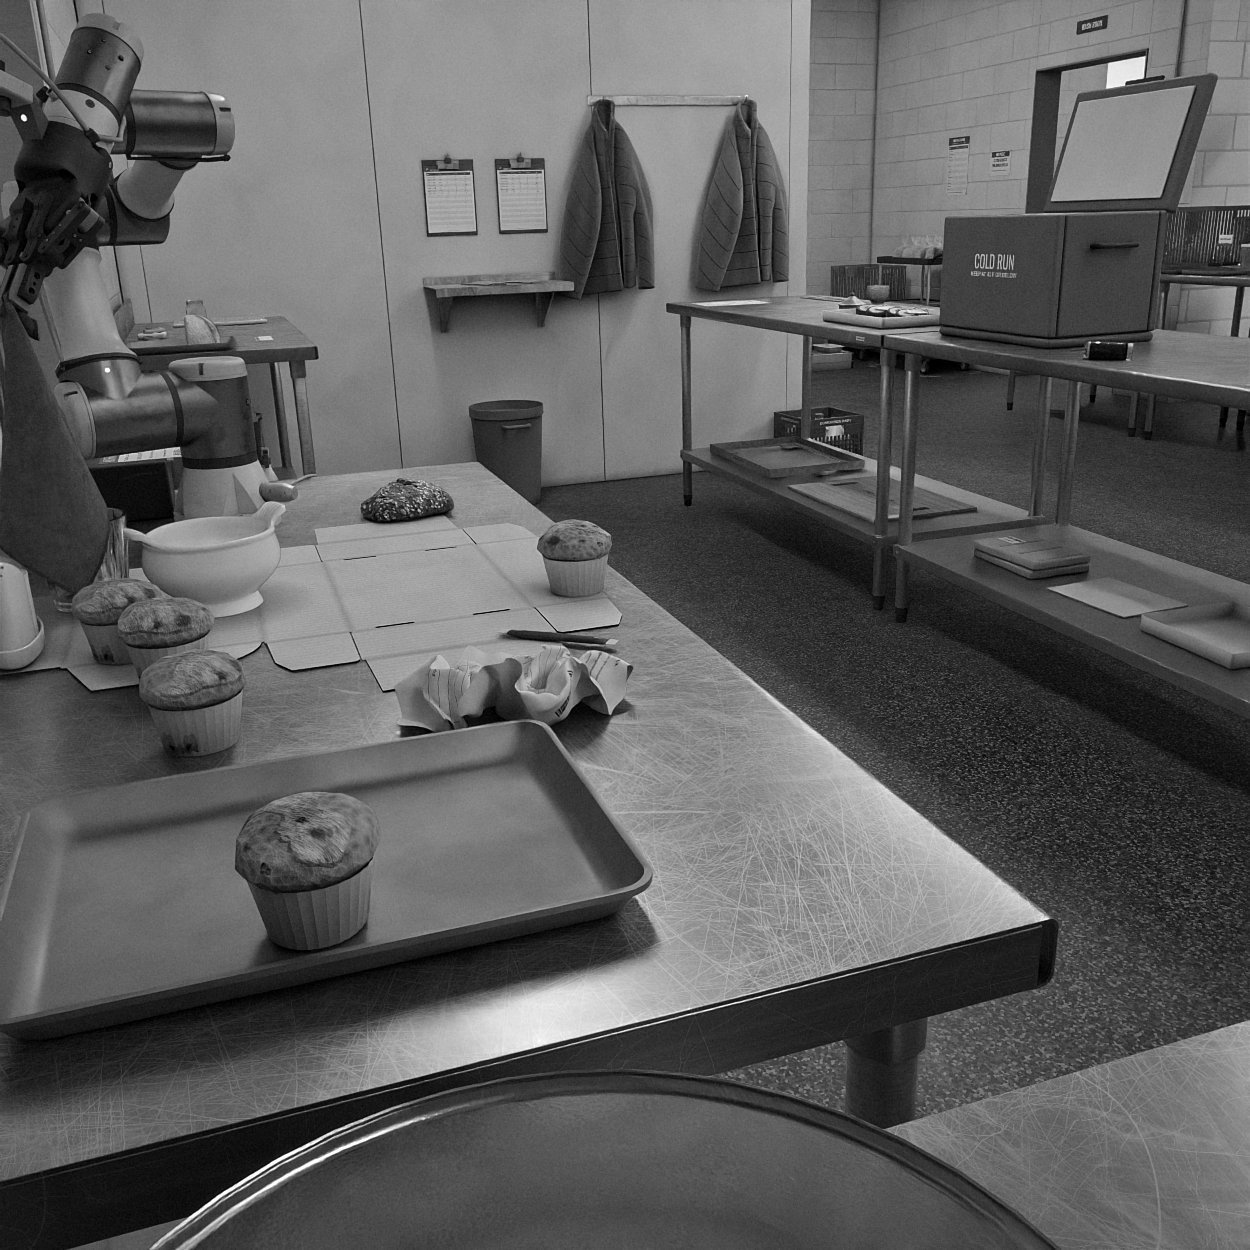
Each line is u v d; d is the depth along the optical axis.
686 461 5.317
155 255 4.984
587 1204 0.355
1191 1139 0.460
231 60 4.864
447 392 5.555
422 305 5.401
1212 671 2.642
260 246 5.106
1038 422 3.898
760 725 0.868
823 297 5.082
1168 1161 0.449
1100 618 3.002
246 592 1.148
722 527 4.995
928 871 0.670
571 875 0.674
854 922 0.624
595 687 0.893
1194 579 3.286
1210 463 5.908
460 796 0.771
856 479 4.583
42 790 0.802
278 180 5.053
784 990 0.577
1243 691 2.530
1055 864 2.366
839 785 0.774
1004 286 3.182
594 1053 0.550
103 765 0.837
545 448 5.793
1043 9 8.301
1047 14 8.271
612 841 0.676
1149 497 5.270
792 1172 0.339
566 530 1.155
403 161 5.194
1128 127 3.200
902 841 0.703
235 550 1.114
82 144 1.076
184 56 4.805
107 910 0.654
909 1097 0.685
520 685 0.840
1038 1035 1.880
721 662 0.993
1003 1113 0.476
